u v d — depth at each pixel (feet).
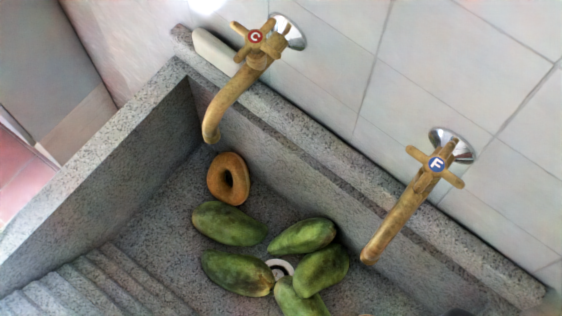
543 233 2.474
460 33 1.859
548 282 2.791
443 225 2.897
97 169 3.235
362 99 2.594
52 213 3.134
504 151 2.197
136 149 3.471
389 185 2.961
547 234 2.460
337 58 2.464
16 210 6.094
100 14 4.118
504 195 2.440
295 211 4.095
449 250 2.982
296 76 2.848
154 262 3.966
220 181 4.026
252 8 2.615
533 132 2.003
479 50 1.863
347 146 3.028
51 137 5.538
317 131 3.051
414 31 1.998
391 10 1.992
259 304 3.885
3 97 4.689
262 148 3.551
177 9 3.171
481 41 1.826
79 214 3.391
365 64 2.358
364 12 2.099
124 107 3.330
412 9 1.919
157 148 3.700
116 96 5.802
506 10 1.667
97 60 5.182
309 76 2.758
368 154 2.996
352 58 2.387
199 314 3.858
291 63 2.776
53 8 4.535
